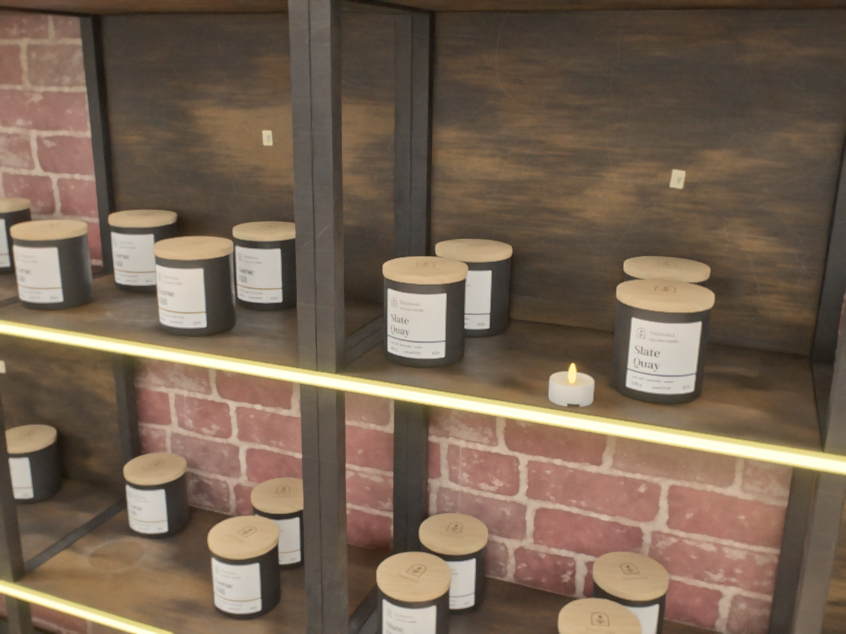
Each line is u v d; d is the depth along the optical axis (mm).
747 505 936
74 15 1025
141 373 1220
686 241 863
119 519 1191
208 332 883
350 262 1017
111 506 1226
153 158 1085
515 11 867
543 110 883
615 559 950
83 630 1420
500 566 1077
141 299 1015
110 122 1095
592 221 894
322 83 711
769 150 812
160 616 983
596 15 839
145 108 1069
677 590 994
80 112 1138
